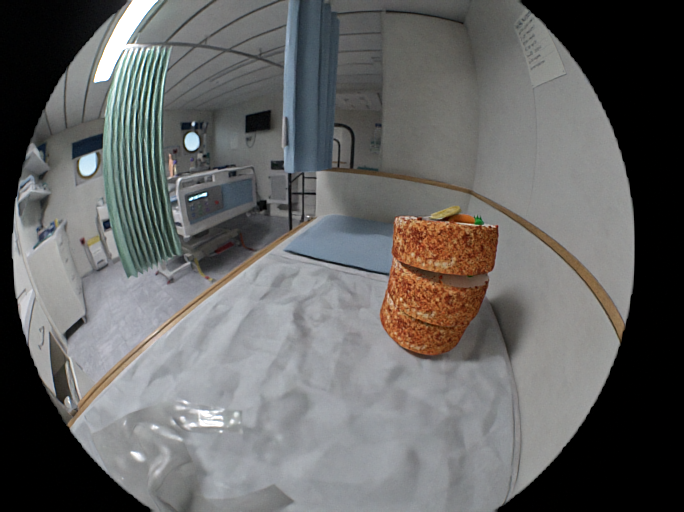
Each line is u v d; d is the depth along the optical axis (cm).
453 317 26.2
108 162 55.4
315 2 36.6
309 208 301.7
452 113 71.2
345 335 39.4
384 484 11.3
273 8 52.9
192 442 14.2
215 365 29.4
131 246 83.5
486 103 53.2
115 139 53.0
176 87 135.3
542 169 25.6
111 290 116.0
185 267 160.5
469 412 19.1
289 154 67.8
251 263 69.9
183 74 111.9
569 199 16.0
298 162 73.4
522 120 29.7
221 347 33.6
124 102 45.8
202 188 132.1
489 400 19.5
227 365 30.0
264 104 253.8
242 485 10.1
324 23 51.1
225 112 282.6
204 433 16.6
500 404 17.5
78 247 108.5
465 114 68.1
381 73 158.7
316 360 33.5
